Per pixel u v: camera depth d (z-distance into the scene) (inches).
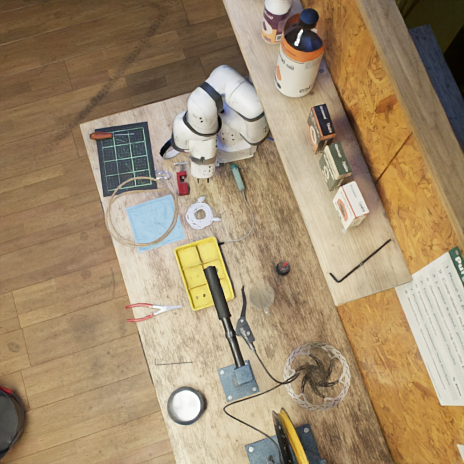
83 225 115.37
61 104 121.59
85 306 111.51
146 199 79.76
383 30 41.88
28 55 124.20
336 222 49.85
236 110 64.06
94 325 110.67
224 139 77.34
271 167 81.22
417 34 86.75
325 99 52.64
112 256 113.96
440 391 50.34
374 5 42.37
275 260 78.02
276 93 52.69
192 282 77.02
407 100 40.57
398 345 57.49
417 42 86.42
